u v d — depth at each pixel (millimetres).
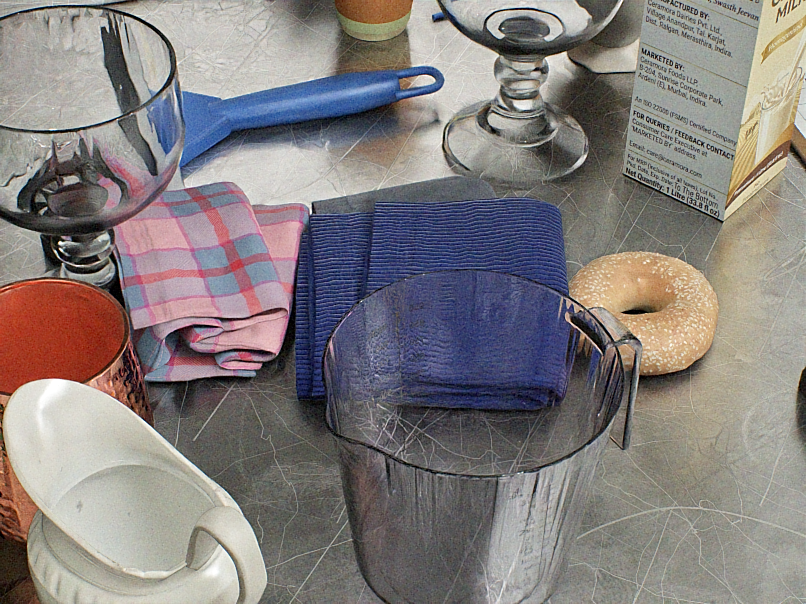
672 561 803
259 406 877
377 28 1131
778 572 799
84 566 668
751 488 840
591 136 1063
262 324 898
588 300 903
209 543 660
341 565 798
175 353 901
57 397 697
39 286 769
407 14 1139
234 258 924
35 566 683
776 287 956
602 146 1055
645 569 799
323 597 784
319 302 898
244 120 1052
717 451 858
